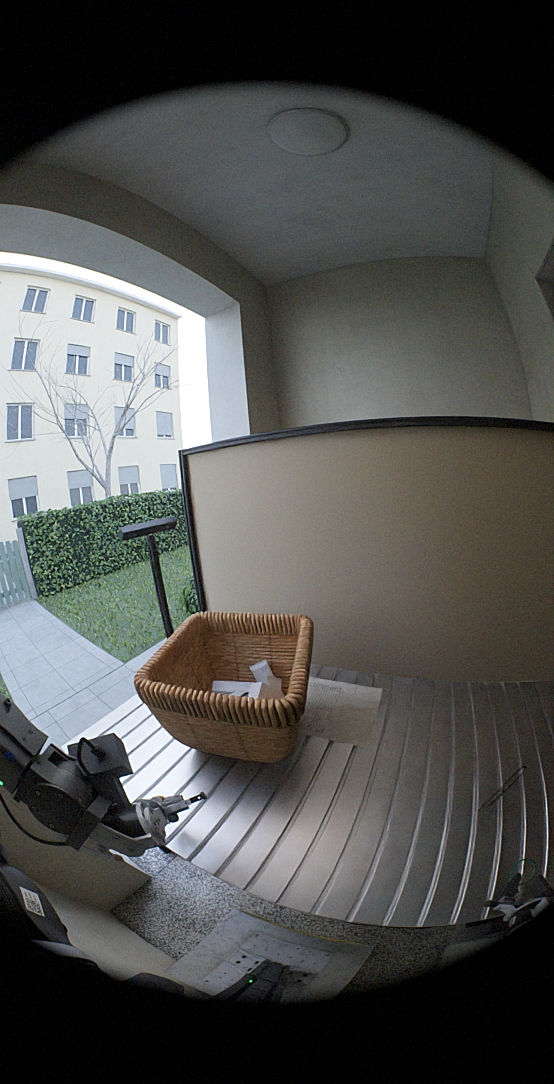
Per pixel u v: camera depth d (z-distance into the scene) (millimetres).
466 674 595
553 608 446
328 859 245
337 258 866
